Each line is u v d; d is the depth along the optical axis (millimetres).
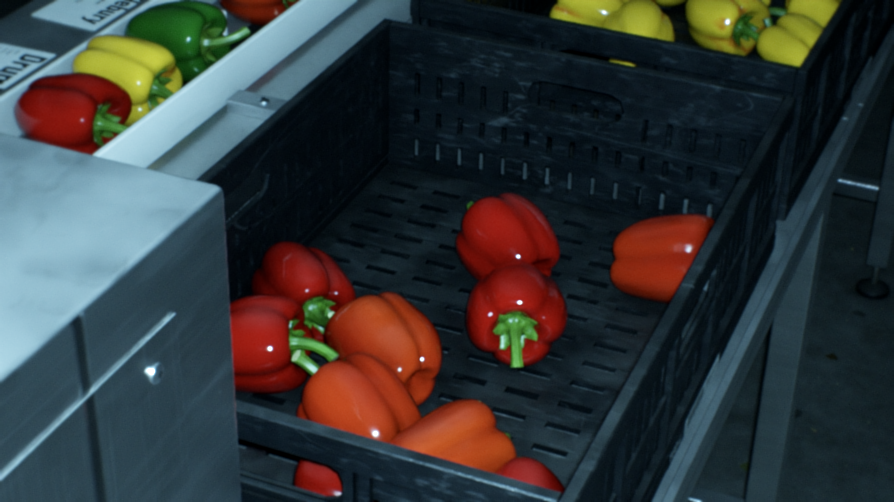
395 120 1578
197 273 728
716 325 1321
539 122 1515
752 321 1368
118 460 697
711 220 1377
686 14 1849
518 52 1487
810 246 1816
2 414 609
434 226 1507
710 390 1315
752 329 1357
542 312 1285
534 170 1543
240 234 1333
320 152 1447
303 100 1388
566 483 1189
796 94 1469
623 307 1394
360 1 1686
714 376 1332
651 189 1502
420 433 1122
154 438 723
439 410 1144
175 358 724
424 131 1571
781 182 1449
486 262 1384
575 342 1345
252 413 1006
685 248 1358
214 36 1503
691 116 1449
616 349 1343
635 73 1450
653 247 1368
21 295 652
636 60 1521
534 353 1299
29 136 1347
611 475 1055
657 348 1076
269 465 1199
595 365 1322
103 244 687
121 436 694
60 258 676
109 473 692
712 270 1201
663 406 1163
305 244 1461
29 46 1662
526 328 1297
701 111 1442
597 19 1827
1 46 1657
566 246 1477
